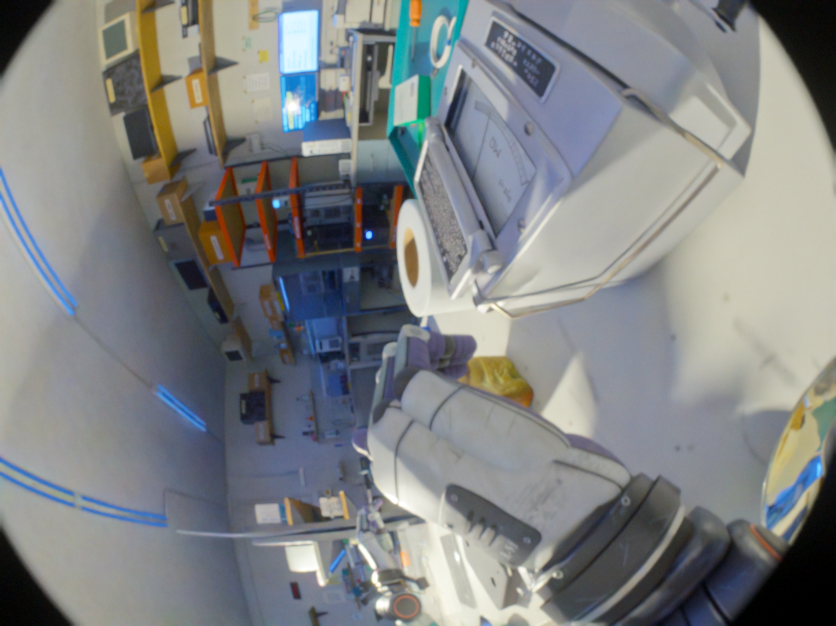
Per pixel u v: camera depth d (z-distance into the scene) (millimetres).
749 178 87
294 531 3404
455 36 371
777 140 57
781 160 59
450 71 153
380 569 473
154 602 1071
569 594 56
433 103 573
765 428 81
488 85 121
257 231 3135
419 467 108
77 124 1161
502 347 427
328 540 1194
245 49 1706
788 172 56
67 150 1128
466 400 105
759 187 82
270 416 4281
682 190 100
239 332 4006
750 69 52
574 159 87
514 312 388
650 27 52
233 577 2607
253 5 1410
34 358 898
